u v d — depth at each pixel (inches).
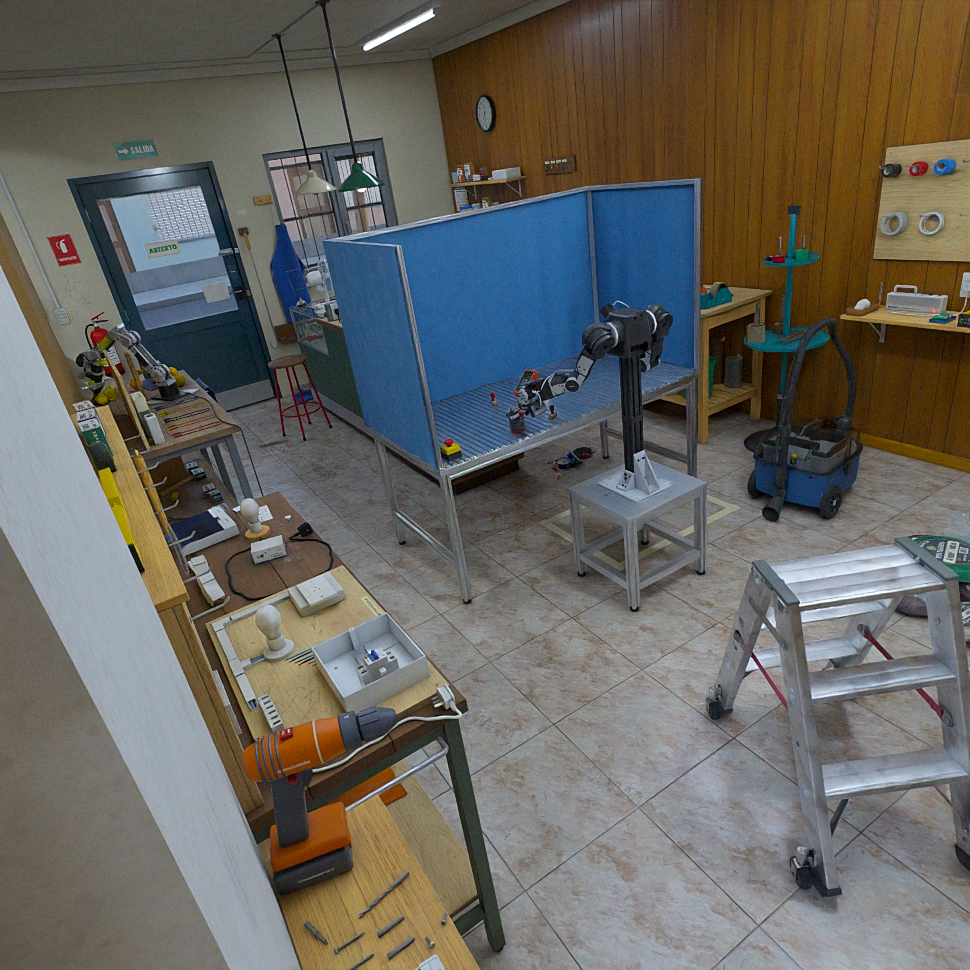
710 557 127.78
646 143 182.58
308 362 232.86
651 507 110.53
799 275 158.33
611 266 148.99
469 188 261.45
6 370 15.10
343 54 233.34
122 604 18.97
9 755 9.14
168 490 163.09
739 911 71.40
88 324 218.98
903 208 134.62
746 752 88.35
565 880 76.76
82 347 223.43
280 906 40.54
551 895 75.50
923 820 77.43
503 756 93.22
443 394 144.43
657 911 72.48
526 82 214.19
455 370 143.91
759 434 170.03
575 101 199.25
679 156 175.10
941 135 126.09
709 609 114.49
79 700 9.39
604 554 133.69
